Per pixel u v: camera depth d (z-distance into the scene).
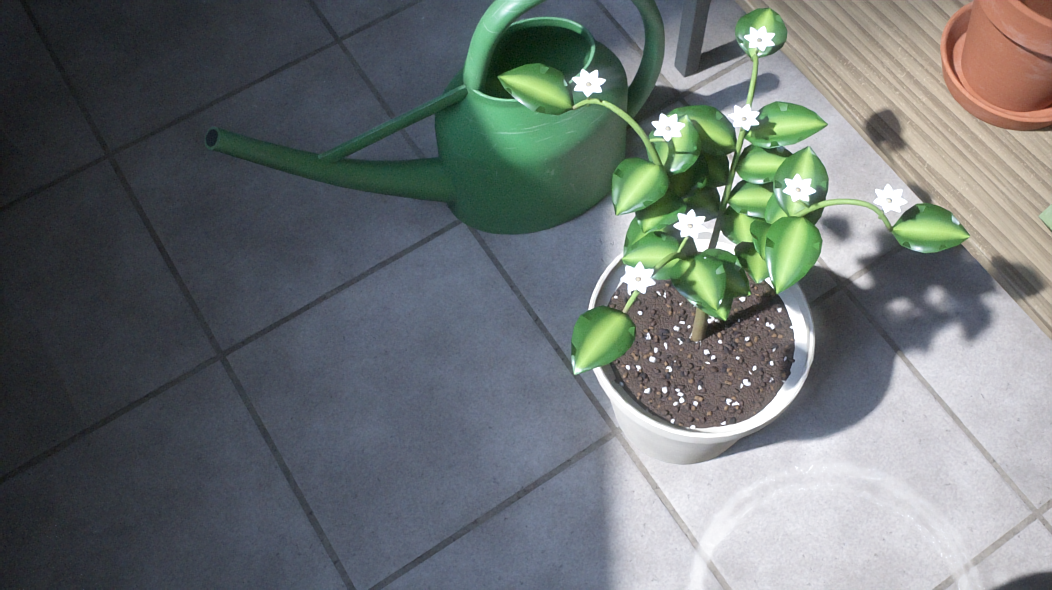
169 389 1.057
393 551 0.987
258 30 1.254
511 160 1.005
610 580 0.976
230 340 1.080
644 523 0.999
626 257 0.704
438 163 1.064
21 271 1.114
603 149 1.061
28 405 1.049
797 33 1.006
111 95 1.212
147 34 1.251
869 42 1.001
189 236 1.132
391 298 1.101
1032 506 1.009
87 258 1.121
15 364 1.068
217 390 1.056
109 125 1.194
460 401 1.052
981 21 0.894
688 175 0.728
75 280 1.109
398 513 1.003
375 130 0.968
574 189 1.085
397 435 1.036
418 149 1.183
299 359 1.071
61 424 1.040
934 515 1.003
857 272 1.117
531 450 1.030
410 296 1.102
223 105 1.207
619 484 1.016
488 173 1.023
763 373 0.893
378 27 1.256
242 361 1.070
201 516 1.001
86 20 1.260
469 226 1.141
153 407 1.048
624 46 1.245
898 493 1.012
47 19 1.260
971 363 1.071
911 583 0.976
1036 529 0.998
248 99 1.210
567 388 1.058
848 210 1.148
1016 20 0.840
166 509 1.004
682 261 0.686
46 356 1.072
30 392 1.055
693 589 0.973
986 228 0.914
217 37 1.249
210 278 1.110
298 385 1.059
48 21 1.259
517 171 1.020
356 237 1.132
